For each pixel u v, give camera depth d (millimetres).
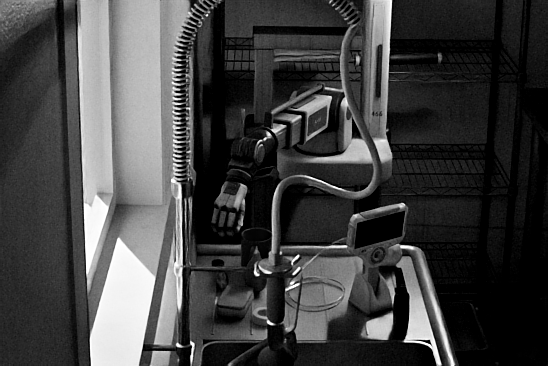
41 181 1047
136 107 2286
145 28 2246
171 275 2275
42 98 1051
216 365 2475
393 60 3763
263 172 3509
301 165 3255
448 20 4132
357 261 2875
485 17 4134
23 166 965
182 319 1846
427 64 4171
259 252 2684
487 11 4129
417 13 4123
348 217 4310
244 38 4097
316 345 2472
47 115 1076
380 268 2838
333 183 3272
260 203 3577
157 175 2323
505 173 3936
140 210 2309
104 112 2239
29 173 990
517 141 3770
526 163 4279
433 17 4128
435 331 2502
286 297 2678
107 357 1745
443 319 2550
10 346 907
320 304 2647
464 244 4303
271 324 1851
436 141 4245
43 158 1057
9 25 906
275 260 1824
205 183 4259
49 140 1087
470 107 4217
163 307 2133
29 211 990
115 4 2233
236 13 4103
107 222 2195
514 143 3775
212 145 4223
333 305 2643
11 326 912
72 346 1221
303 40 3450
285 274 1816
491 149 4175
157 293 2178
